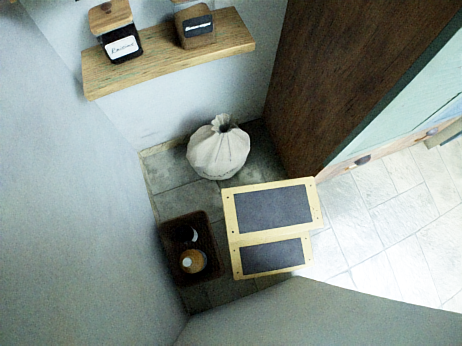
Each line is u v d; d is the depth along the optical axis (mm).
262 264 1009
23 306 250
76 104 647
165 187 1305
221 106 1190
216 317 920
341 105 676
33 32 458
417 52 378
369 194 1334
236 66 953
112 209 700
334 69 642
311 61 736
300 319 577
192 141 1103
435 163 1411
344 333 406
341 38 562
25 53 415
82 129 649
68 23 520
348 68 585
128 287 606
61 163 483
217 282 1178
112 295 505
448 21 296
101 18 477
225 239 1240
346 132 699
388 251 1245
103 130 836
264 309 800
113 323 456
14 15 381
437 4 299
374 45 471
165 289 919
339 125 722
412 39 376
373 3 421
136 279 681
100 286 471
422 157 1419
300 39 743
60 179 461
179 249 1209
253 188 907
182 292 1117
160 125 1144
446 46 326
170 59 603
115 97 853
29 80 418
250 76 1046
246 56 917
